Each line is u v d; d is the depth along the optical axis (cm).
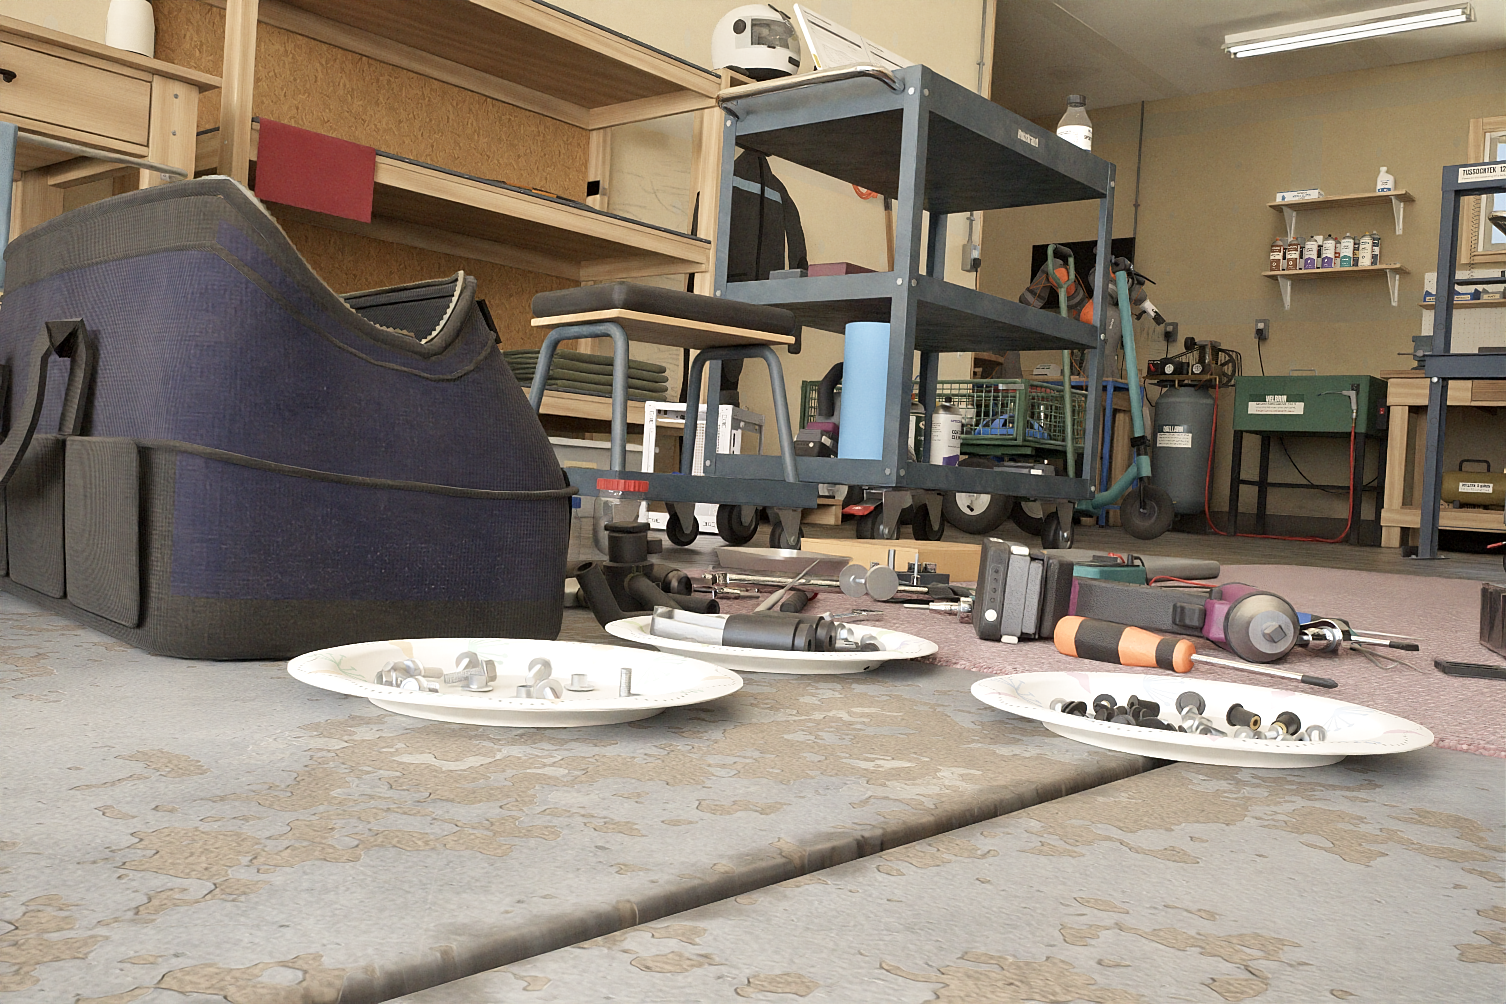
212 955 29.6
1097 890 38.8
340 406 73.9
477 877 36.4
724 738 58.6
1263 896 39.2
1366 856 44.7
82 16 299.3
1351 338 760.3
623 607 106.5
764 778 51.0
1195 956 33.5
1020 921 35.5
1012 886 38.7
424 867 37.0
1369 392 698.7
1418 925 37.3
